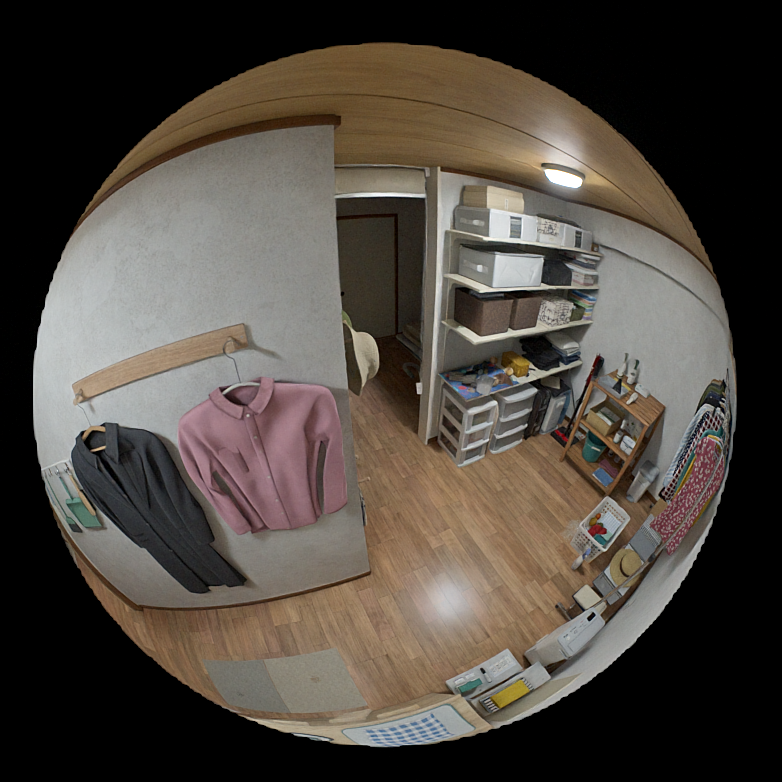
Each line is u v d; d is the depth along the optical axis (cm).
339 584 186.0
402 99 45.4
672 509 87.2
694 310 132.8
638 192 65.4
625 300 212.1
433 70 25.6
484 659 131.3
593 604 131.5
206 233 63.3
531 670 86.6
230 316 78.5
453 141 89.0
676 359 169.6
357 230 394.5
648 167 25.3
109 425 69.6
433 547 210.7
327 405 100.3
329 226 76.5
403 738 40.3
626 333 221.8
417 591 181.4
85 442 67.7
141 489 86.6
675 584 45.9
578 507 225.0
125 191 40.8
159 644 103.0
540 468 268.3
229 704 73.2
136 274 58.5
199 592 129.3
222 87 16.4
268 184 63.1
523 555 196.5
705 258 61.1
